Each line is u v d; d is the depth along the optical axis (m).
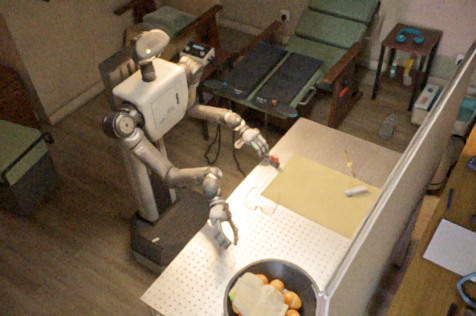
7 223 3.088
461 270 1.675
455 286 1.639
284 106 2.846
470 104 3.598
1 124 3.049
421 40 3.438
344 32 3.628
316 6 3.777
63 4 3.495
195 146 3.548
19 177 2.910
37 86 3.555
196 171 1.968
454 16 3.530
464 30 3.552
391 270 2.718
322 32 3.692
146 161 2.021
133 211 3.113
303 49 3.707
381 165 2.222
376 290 2.631
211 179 1.855
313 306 1.666
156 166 2.040
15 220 3.103
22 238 2.995
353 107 3.805
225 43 4.605
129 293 2.681
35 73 3.501
